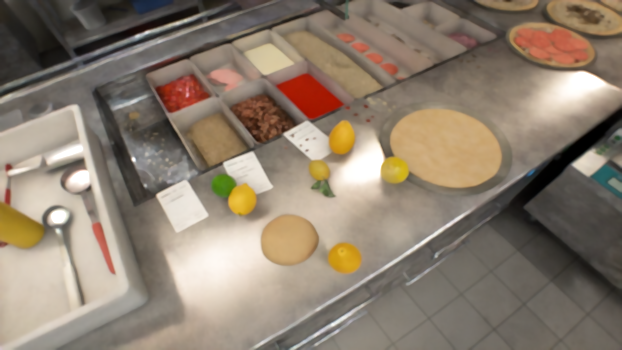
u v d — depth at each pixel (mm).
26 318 613
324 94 1072
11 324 607
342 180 785
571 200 1281
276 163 825
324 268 661
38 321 609
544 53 1023
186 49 1154
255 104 1056
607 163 904
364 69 1131
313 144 854
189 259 686
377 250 677
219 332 596
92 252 694
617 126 1003
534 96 924
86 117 971
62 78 1089
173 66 1142
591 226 1256
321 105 1042
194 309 623
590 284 1437
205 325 605
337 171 801
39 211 764
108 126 947
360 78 1081
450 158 795
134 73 1100
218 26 1236
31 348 534
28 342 491
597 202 1186
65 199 782
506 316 1385
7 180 803
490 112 893
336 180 786
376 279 849
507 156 791
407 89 964
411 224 707
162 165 992
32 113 845
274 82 1100
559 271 1484
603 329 1320
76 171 806
